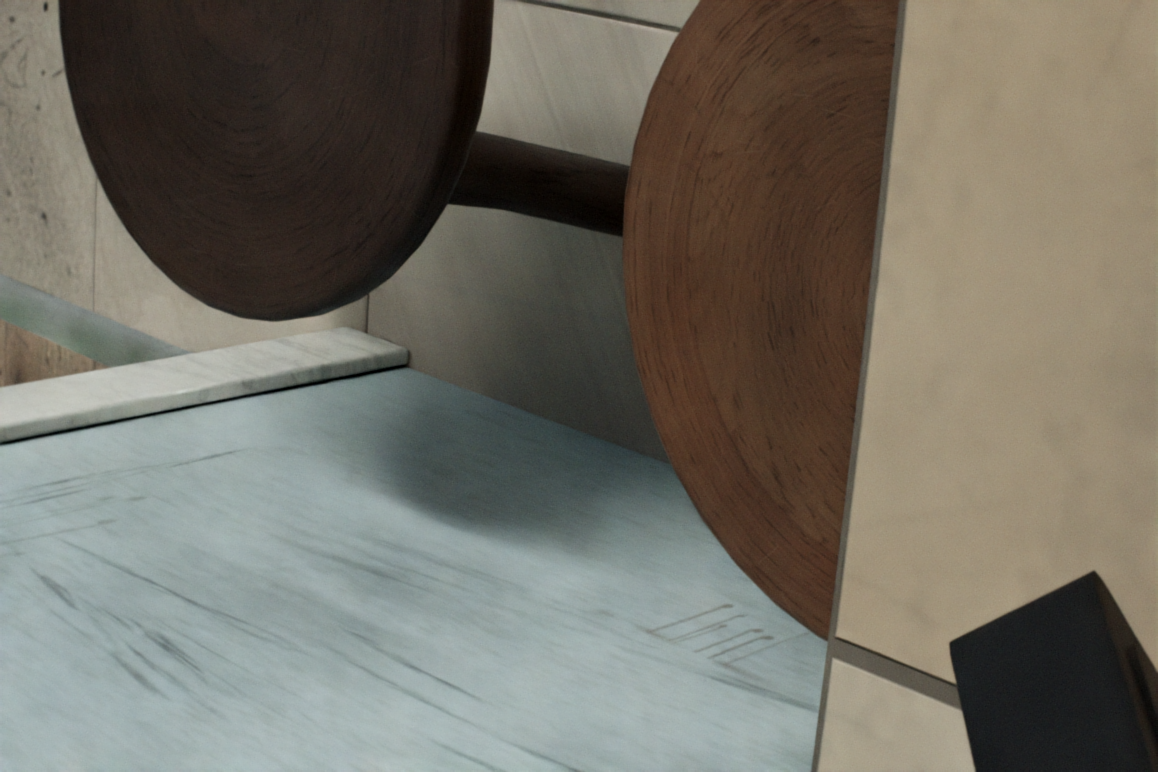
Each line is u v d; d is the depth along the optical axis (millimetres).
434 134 911
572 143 1366
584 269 1376
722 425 870
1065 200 285
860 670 322
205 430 1347
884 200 306
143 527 1183
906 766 319
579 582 1157
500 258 1426
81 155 1748
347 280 964
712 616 1126
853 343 823
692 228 865
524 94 1388
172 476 1264
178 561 1141
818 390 837
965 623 307
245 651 1040
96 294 1762
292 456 1314
